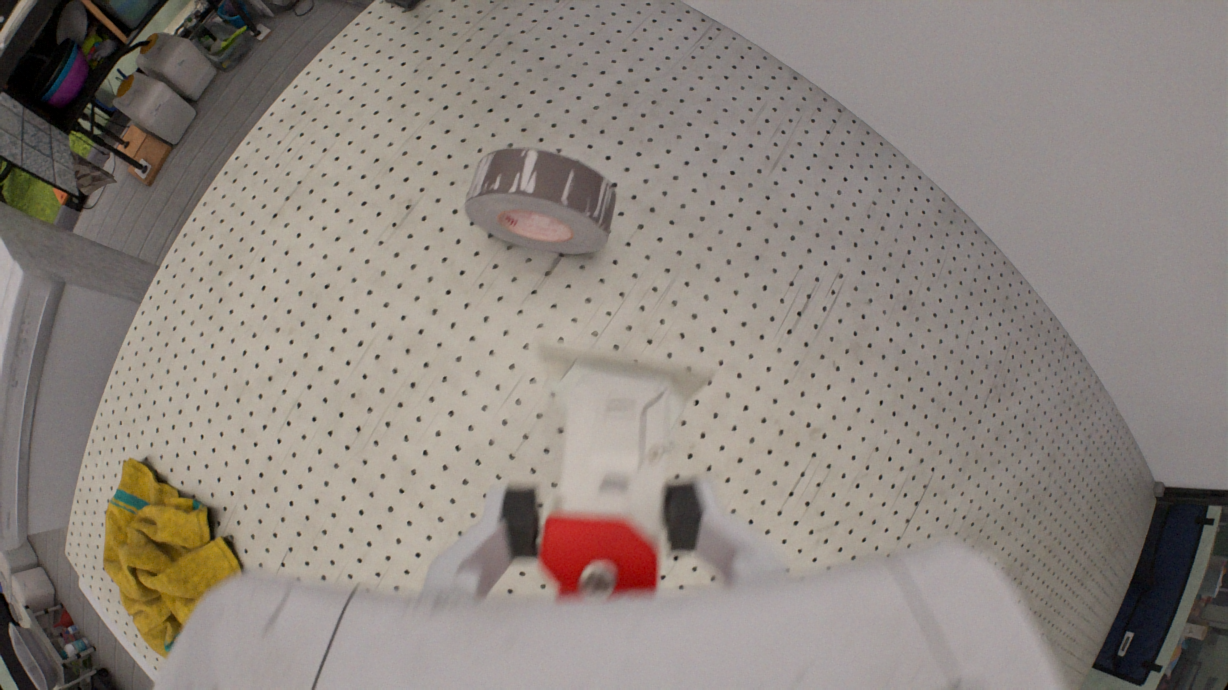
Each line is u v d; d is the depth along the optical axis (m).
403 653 0.071
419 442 0.436
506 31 0.502
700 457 0.462
